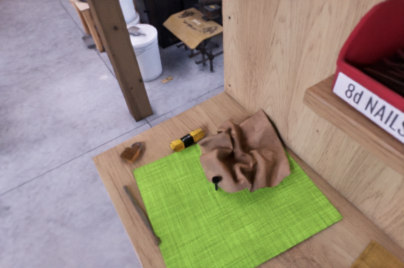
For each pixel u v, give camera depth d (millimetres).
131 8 2300
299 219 594
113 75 2505
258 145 719
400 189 484
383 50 275
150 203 641
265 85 683
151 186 671
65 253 1475
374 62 281
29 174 1828
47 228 1573
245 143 720
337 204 614
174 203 638
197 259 555
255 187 637
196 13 2405
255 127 740
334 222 585
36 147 1978
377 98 225
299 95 594
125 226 613
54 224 1586
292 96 615
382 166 495
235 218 605
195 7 2622
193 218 611
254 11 593
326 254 549
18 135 2068
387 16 242
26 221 1610
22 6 3586
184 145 734
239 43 695
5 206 1683
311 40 499
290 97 623
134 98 1926
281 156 693
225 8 677
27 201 1696
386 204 528
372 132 236
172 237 587
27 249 1502
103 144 1962
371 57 272
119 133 2014
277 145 717
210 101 859
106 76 2476
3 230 1583
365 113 242
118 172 708
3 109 2274
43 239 1533
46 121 2147
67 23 3192
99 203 1655
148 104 2031
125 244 1485
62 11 3409
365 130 239
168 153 737
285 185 649
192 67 2480
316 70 522
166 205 636
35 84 2468
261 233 580
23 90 2422
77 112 2191
